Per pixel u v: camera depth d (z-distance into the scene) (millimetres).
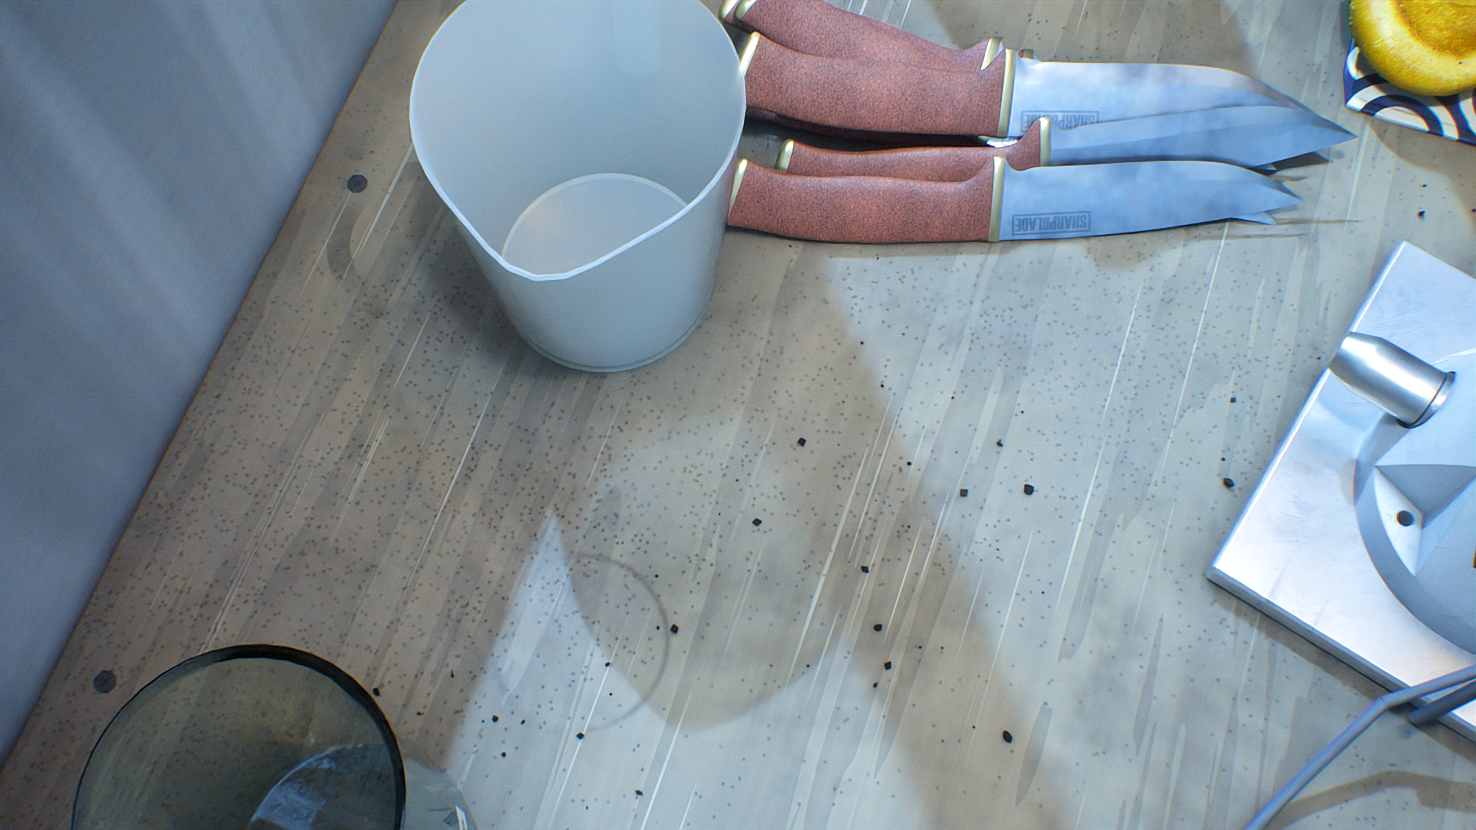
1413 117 706
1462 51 679
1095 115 679
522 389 665
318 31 687
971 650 621
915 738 608
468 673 620
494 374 668
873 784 602
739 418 659
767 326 675
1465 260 682
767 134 710
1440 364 617
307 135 708
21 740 613
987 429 656
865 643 622
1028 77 674
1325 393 645
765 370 667
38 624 614
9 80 493
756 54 661
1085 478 647
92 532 632
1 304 525
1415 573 593
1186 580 630
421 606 631
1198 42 725
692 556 637
